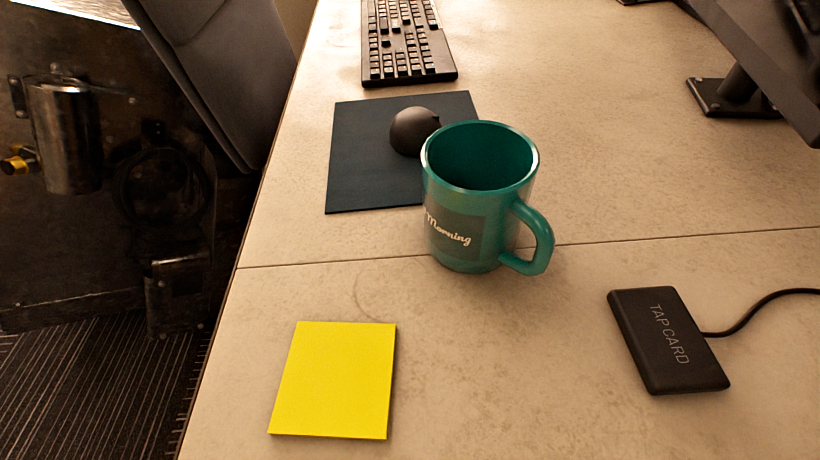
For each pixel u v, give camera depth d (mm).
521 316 272
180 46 515
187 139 823
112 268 881
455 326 270
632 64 499
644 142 393
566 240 315
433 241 287
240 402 243
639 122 416
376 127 430
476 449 219
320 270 308
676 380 225
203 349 1065
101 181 718
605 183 356
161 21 480
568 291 283
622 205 337
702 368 229
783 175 351
